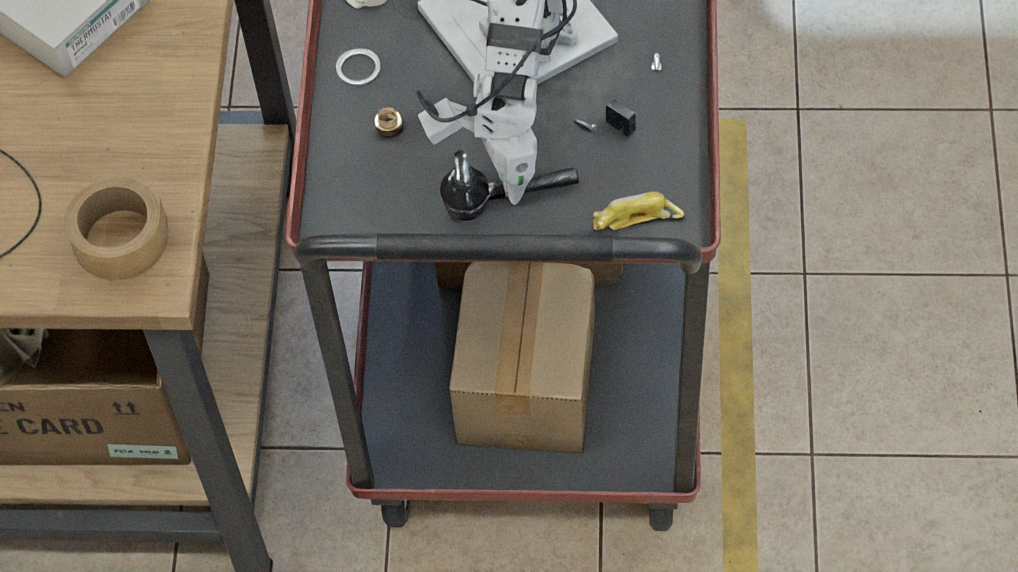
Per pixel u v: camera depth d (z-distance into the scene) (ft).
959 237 10.691
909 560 9.842
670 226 7.701
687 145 7.873
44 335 9.825
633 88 8.011
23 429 9.232
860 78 11.200
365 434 9.583
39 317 7.572
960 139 10.983
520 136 7.498
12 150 7.920
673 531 9.965
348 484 9.352
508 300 9.287
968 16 11.371
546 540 9.970
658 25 8.152
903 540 9.892
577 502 10.060
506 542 9.973
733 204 10.844
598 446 9.503
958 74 11.186
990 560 9.824
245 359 9.767
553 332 9.200
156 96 8.015
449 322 9.852
